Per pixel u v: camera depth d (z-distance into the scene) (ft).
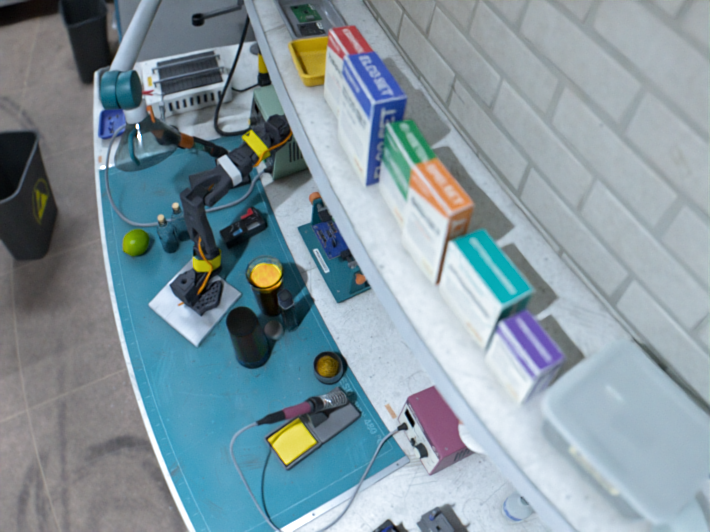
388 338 3.015
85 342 2.898
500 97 2.359
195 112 3.229
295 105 2.143
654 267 2.042
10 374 1.968
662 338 2.131
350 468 2.262
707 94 1.705
